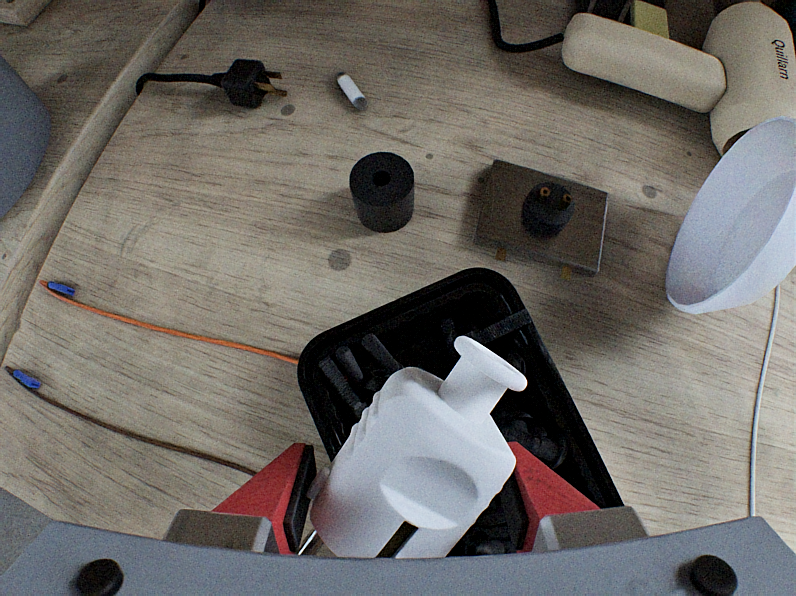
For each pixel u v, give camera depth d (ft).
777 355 0.776
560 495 0.266
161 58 1.192
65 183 0.999
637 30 0.837
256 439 0.758
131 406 0.777
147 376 0.794
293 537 0.271
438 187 0.900
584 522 0.225
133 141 0.969
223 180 0.920
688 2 1.117
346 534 0.263
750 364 0.773
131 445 0.754
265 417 0.770
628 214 0.876
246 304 0.834
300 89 0.993
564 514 0.232
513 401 0.768
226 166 0.931
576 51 0.866
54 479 0.730
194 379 0.792
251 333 0.816
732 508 0.690
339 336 0.690
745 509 0.688
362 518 0.261
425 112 0.961
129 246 0.880
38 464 0.739
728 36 0.833
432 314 0.728
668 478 0.717
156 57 1.168
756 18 0.797
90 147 1.048
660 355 0.786
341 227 0.877
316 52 1.031
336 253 0.861
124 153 0.959
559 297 0.825
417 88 0.983
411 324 0.721
